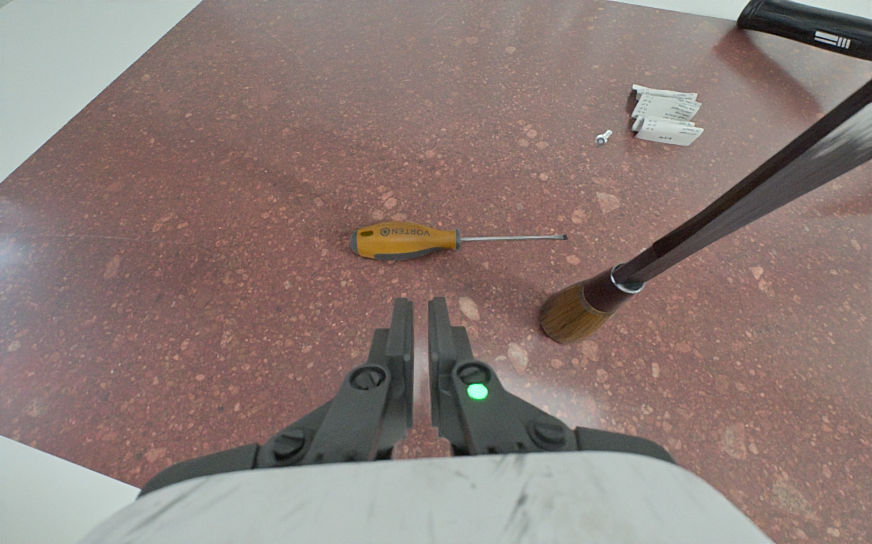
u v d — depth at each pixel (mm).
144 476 207
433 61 392
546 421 71
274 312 254
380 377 82
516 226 291
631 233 289
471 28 422
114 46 401
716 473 211
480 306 258
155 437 216
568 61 395
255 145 330
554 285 267
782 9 384
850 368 241
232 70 381
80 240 280
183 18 425
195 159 321
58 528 196
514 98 365
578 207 301
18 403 224
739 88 377
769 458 215
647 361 241
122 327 248
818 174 85
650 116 349
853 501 205
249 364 237
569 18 435
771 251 283
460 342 104
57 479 207
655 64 394
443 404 83
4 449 214
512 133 341
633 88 368
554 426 70
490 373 82
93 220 289
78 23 421
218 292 261
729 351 245
